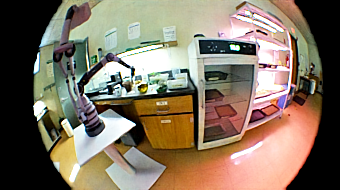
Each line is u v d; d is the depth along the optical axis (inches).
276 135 28.83
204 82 28.43
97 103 32.82
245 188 12.57
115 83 35.40
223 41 23.85
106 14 36.42
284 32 32.77
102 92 34.36
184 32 44.28
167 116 32.51
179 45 46.80
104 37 42.96
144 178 25.36
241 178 18.49
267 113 43.11
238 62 25.92
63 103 22.74
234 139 38.21
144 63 50.05
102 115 26.76
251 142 34.91
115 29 41.84
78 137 12.93
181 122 33.35
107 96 31.18
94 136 15.54
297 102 38.85
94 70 18.12
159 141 37.36
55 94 33.59
